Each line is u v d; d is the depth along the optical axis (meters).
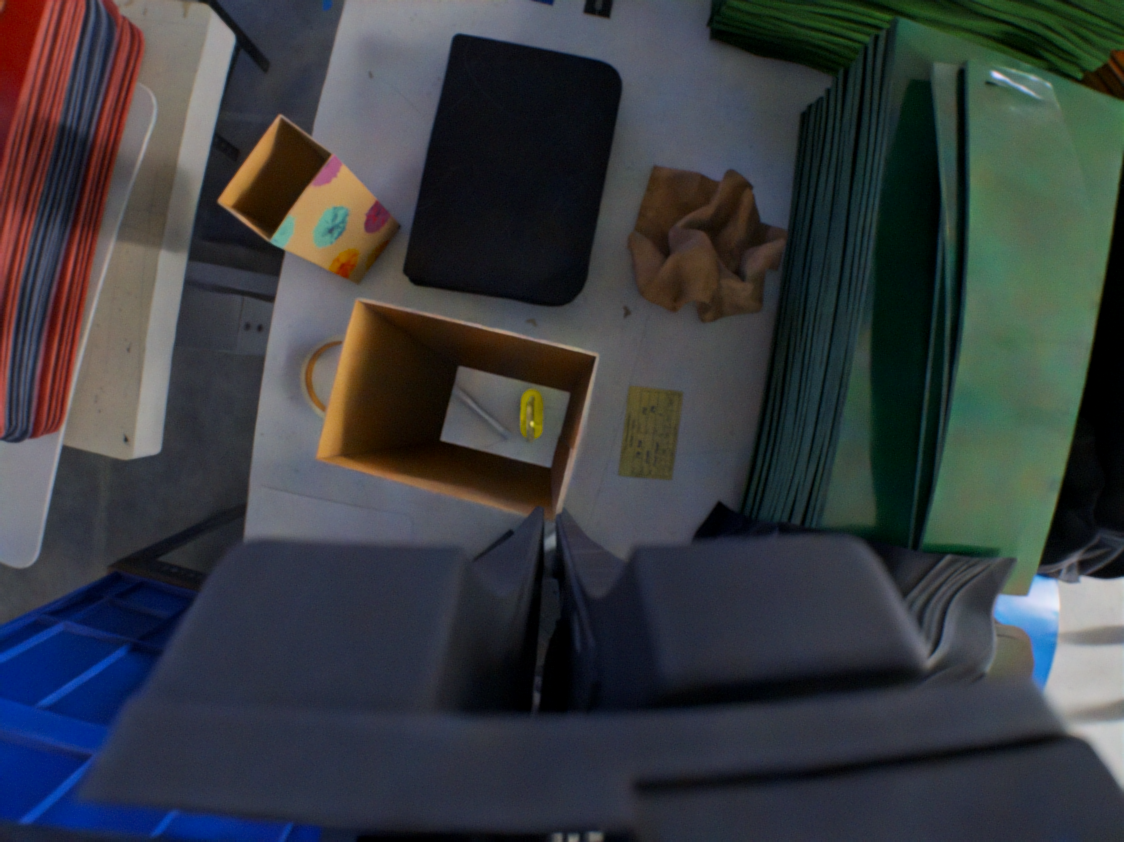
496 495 0.147
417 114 0.429
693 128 0.444
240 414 1.185
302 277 0.439
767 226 0.445
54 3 0.316
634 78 0.436
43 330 0.389
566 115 0.401
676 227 0.428
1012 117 0.292
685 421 0.472
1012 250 0.284
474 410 0.453
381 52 0.420
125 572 0.695
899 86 0.314
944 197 0.289
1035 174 0.288
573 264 0.415
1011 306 0.286
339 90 0.422
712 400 0.472
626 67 0.434
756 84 0.442
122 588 0.664
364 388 0.152
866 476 0.343
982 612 0.334
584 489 0.474
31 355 0.384
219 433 1.186
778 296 0.465
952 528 0.319
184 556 1.214
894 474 0.344
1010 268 0.284
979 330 0.286
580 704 0.068
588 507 0.476
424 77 0.425
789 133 0.449
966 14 0.334
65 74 0.343
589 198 0.410
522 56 0.393
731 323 0.465
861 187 0.338
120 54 0.381
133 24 0.389
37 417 0.405
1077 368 0.294
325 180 0.291
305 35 1.094
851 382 0.335
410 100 0.427
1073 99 0.322
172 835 0.353
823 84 0.445
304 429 0.453
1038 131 0.293
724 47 0.437
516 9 0.423
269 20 1.084
